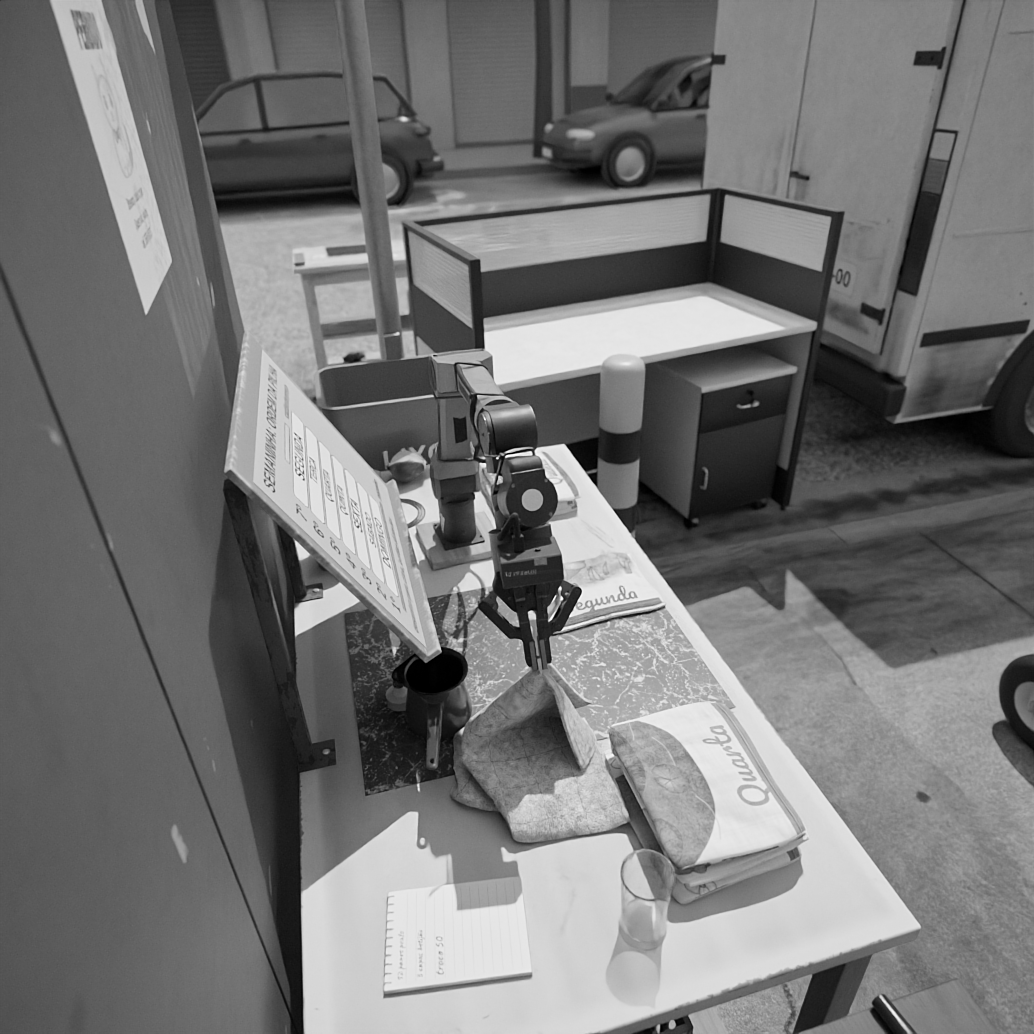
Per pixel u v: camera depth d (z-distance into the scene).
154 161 0.863
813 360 2.585
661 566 2.624
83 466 0.466
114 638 0.469
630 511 2.031
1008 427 3.053
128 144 0.741
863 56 2.590
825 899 0.806
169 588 0.617
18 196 0.435
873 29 2.526
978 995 1.417
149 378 0.669
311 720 1.046
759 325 2.499
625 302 2.773
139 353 0.649
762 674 2.158
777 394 2.639
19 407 0.387
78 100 0.593
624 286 2.826
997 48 2.218
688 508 2.754
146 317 0.696
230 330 1.286
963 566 2.573
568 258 2.699
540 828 0.869
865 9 2.546
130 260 0.670
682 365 2.661
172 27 1.203
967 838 1.696
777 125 3.111
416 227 2.305
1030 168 2.453
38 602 0.371
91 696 0.417
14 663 0.337
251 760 0.837
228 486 0.758
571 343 2.399
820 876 0.828
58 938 0.334
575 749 0.914
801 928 0.780
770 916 0.791
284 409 1.001
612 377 1.825
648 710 1.041
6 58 0.453
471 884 0.824
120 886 0.413
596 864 0.848
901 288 2.648
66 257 0.501
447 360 1.038
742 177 3.420
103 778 0.415
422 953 0.762
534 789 0.900
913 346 2.700
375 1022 0.715
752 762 0.894
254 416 0.874
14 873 0.307
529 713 0.927
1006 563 2.580
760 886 0.820
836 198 2.838
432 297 2.303
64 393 0.455
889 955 1.484
